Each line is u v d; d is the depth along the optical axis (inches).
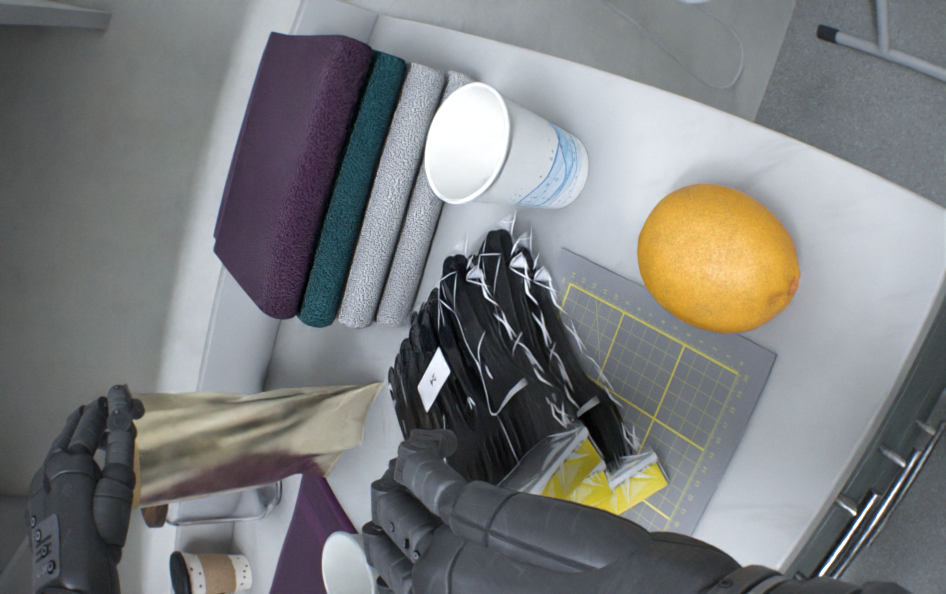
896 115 39.76
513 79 19.95
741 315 11.80
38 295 23.49
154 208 25.41
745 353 13.59
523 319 16.91
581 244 17.53
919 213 10.74
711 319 12.14
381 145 19.82
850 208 11.95
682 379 14.77
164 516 25.56
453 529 7.60
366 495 24.54
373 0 26.92
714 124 14.58
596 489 14.55
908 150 39.11
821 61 44.50
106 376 27.21
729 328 12.19
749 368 13.48
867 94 41.56
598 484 14.52
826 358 12.21
